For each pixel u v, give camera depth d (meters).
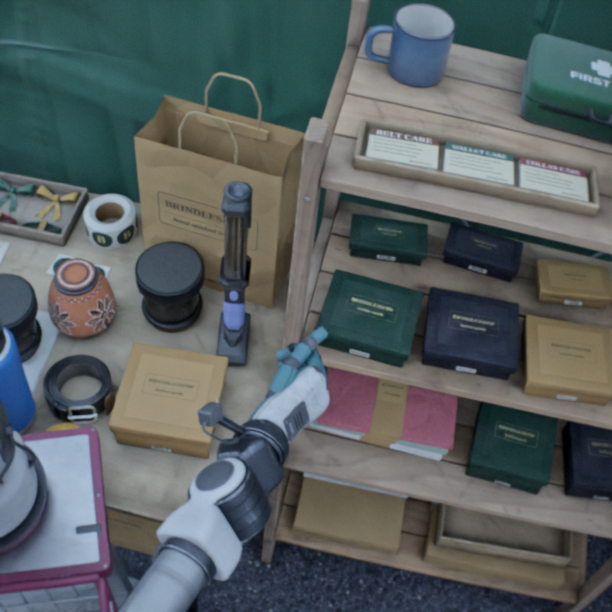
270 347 1.402
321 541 1.820
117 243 1.500
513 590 1.781
